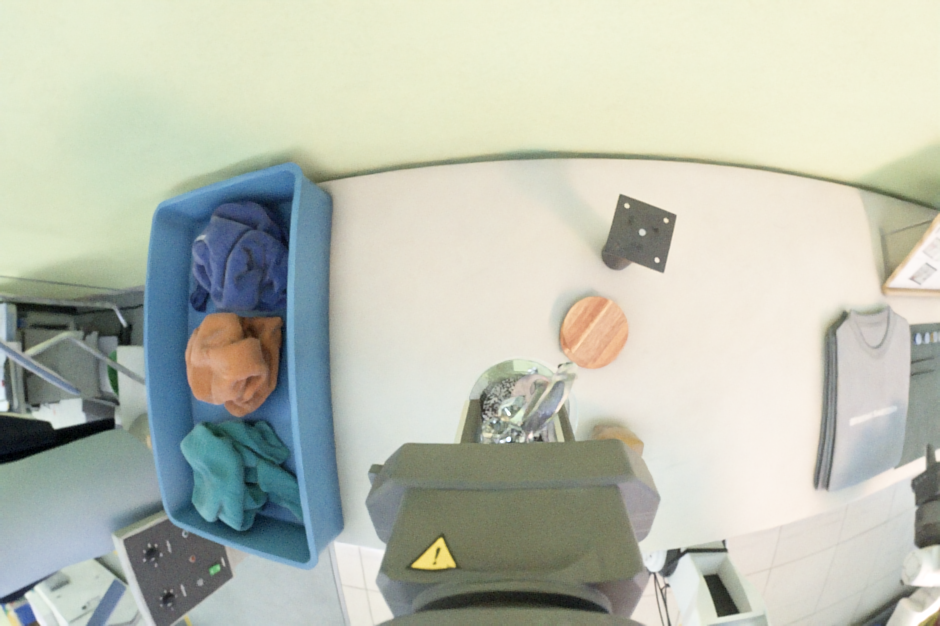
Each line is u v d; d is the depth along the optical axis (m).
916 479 0.349
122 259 0.935
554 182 0.557
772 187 0.516
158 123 0.337
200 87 0.301
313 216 0.529
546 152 0.576
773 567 1.186
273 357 0.562
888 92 0.229
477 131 0.507
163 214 0.530
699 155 0.540
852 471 0.444
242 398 0.504
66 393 1.213
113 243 0.754
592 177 0.551
